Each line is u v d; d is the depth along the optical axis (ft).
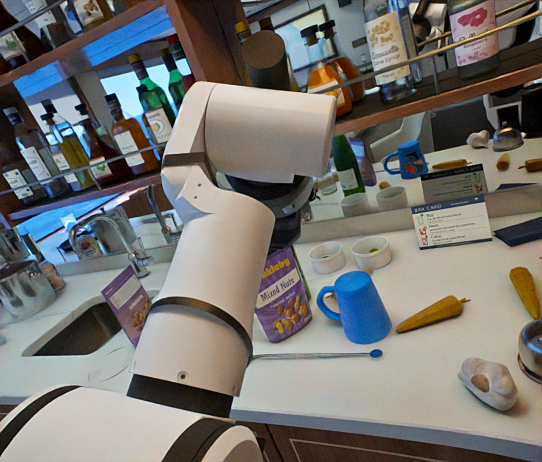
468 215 3.044
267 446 2.569
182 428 0.666
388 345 2.421
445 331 2.370
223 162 1.142
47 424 0.719
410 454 2.110
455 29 2.609
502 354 2.106
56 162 4.496
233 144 1.072
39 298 4.994
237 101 1.058
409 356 2.292
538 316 2.203
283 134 1.032
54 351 4.432
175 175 0.982
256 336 2.956
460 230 3.088
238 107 1.052
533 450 1.724
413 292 2.787
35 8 3.680
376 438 2.156
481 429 1.805
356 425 2.071
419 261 3.098
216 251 0.893
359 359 2.400
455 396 1.979
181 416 0.703
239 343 0.857
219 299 0.856
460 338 2.287
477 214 3.019
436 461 2.059
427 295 2.709
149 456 0.625
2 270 4.955
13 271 4.837
